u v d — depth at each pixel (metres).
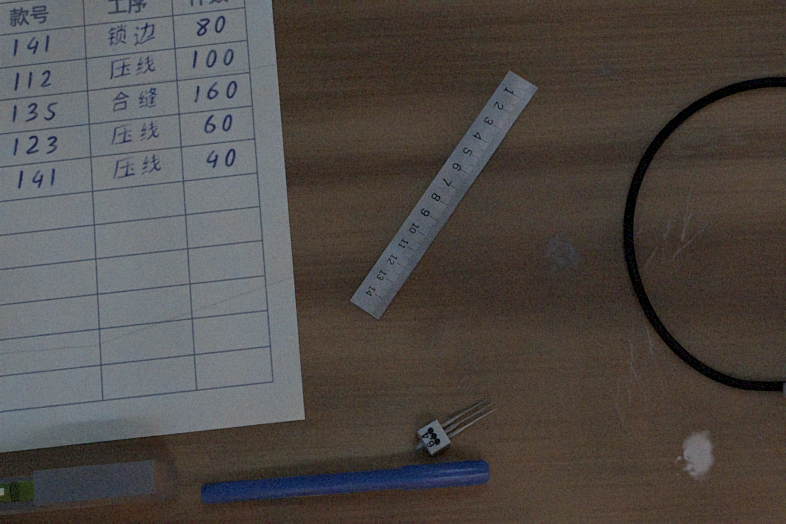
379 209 0.532
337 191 0.534
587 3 0.546
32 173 0.538
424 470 0.496
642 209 0.528
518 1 0.547
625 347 0.517
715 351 0.516
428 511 0.507
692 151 0.532
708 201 0.528
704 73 0.539
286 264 0.528
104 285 0.528
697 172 0.531
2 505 0.492
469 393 0.516
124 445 0.516
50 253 0.532
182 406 0.518
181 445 0.515
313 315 0.524
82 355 0.523
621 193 0.530
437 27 0.546
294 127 0.540
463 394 0.516
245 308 0.525
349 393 0.517
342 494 0.510
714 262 0.523
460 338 0.520
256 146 0.538
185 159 0.538
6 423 0.518
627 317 0.520
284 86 0.543
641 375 0.515
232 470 0.513
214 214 0.533
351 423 0.515
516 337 0.520
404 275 0.525
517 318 0.521
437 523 0.506
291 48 0.546
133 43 0.548
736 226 0.526
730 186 0.529
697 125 0.534
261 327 0.523
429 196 0.531
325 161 0.536
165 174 0.537
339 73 0.544
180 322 0.524
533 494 0.507
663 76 0.539
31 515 0.512
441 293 0.524
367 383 0.518
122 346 0.523
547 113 0.537
